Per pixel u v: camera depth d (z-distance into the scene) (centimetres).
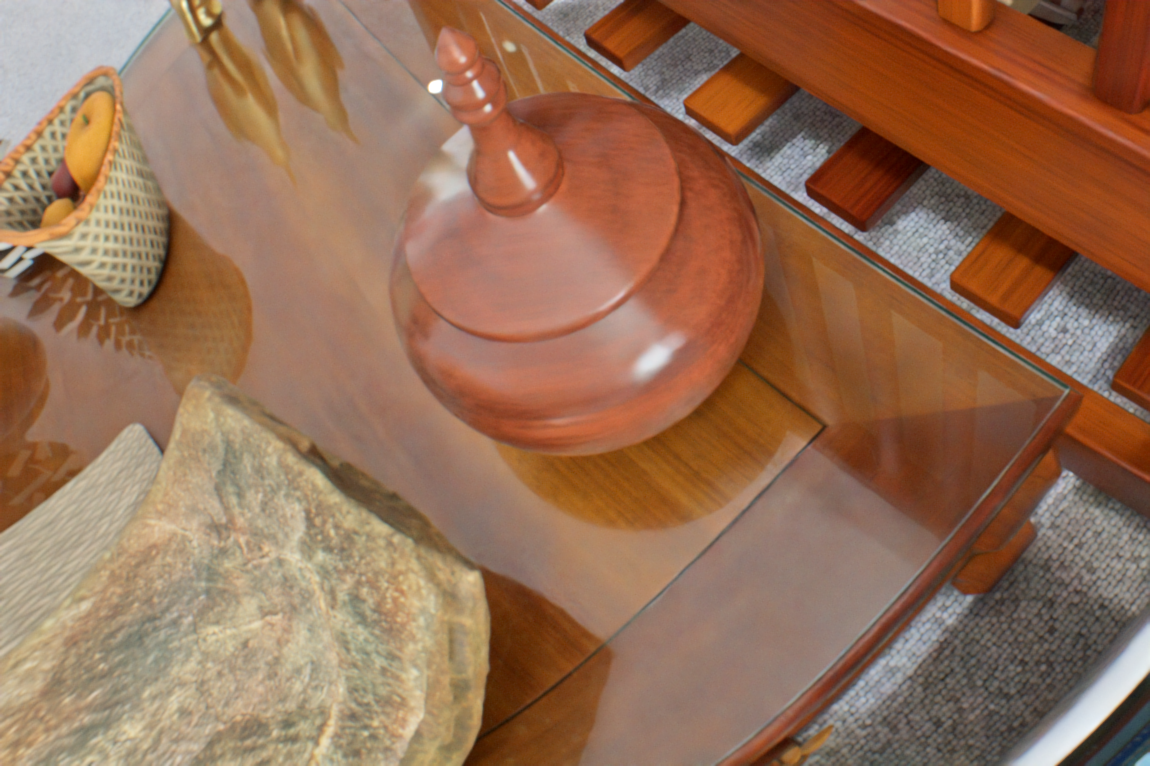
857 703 42.3
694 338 29.9
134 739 16.7
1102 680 20.9
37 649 17.5
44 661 17.4
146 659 17.4
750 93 58.3
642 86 72.6
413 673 19.3
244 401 24.5
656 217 30.2
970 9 31.3
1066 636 44.3
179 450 20.9
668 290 29.8
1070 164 31.4
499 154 27.9
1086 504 49.7
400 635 20.1
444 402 29.2
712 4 40.9
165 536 19.1
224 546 19.5
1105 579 46.5
